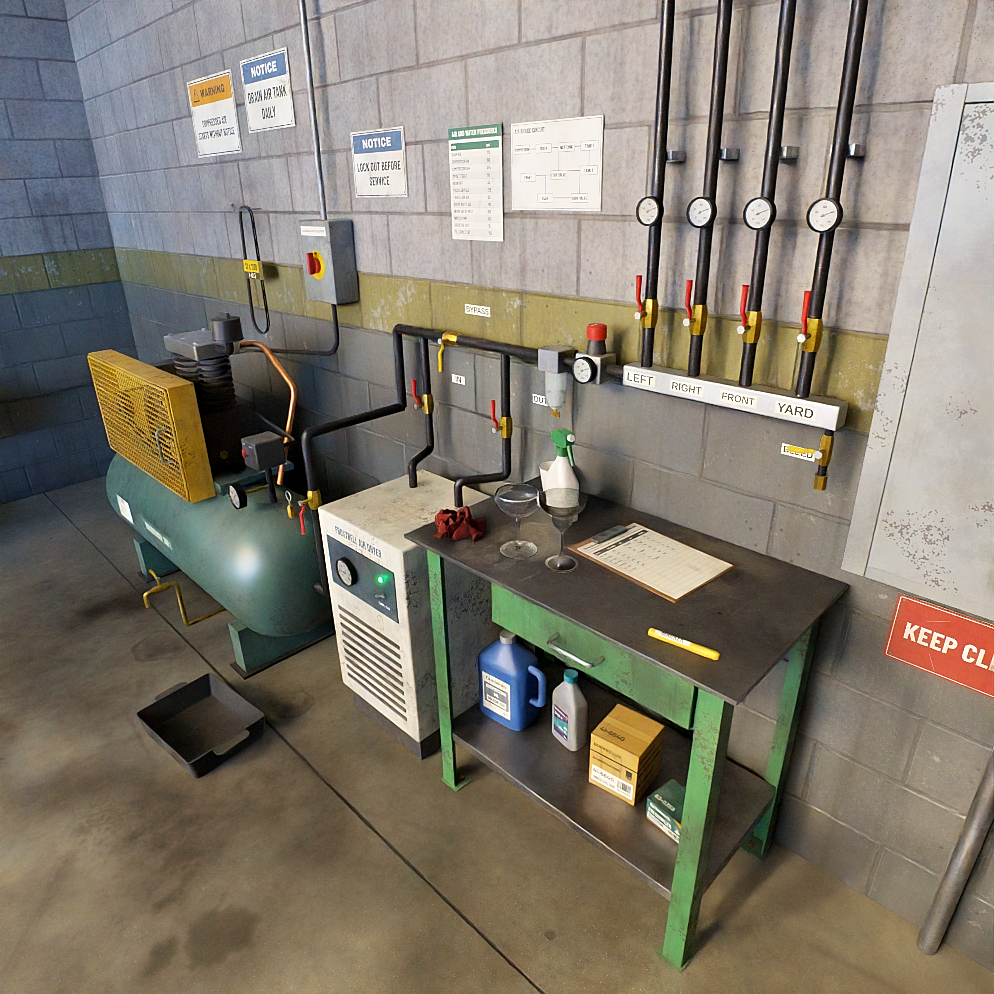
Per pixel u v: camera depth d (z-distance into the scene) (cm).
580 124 162.7
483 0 171.6
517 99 173.8
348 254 239.9
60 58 366.4
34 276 387.4
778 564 159.1
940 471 117.4
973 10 106.3
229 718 237.4
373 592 202.0
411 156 207.3
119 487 303.1
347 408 277.4
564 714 189.8
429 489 222.2
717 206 146.3
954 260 106.5
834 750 166.8
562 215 175.7
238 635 252.0
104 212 404.0
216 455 259.3
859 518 130.6
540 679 191.7
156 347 411.6
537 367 197.6
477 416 222.6
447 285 213.7
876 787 161.2
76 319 409.2
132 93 331.8
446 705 196.5
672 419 170.8
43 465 418.1
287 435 248.2
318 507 222.1
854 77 114.3
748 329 139.7
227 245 308.1
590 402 187.7
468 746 196.3
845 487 145.4
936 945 154.7
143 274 391.7
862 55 118.8
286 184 259.8
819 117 127.0
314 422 300.3
